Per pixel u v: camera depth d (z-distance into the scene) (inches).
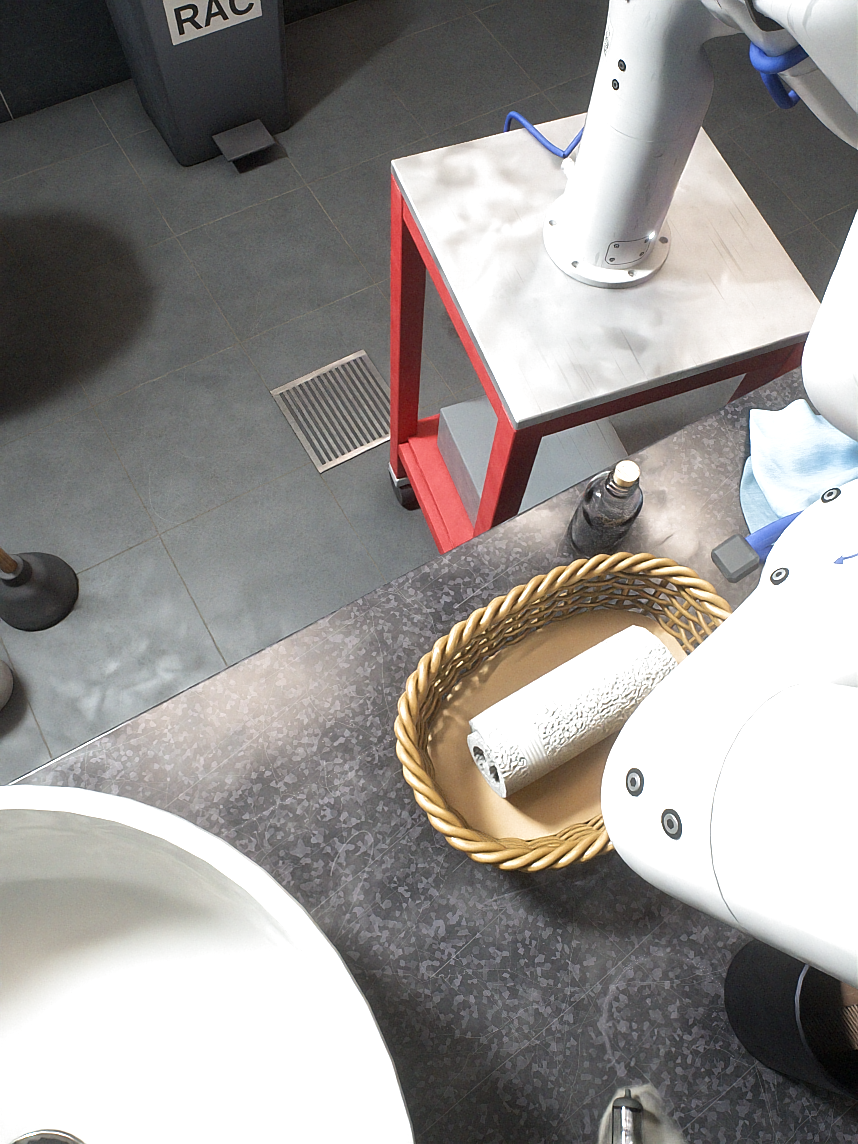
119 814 16.46
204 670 55.08
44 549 57.80
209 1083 18.42
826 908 7.66
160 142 72.34
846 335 10.15
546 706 20.53
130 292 66.25
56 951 19.21
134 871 19.24
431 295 67.38
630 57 25.03
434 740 22.08
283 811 21.58
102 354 63.97
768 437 26.02
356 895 20.90
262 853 21.18
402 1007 20.01
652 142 27.17
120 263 67.28
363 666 23.11
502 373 30.87
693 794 9.13
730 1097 19.59
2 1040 18.60
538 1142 19.10
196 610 56.61
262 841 21.29
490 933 20.70
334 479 60.78
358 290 67.26
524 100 76.09
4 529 58.24
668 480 25.72
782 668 9.74
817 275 69.83
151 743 22.09
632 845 10.12
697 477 25.80
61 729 53.26
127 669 54.89
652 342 31.68
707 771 9.06
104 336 64.59
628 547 24.81
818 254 70.69
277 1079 18.40
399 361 45.06
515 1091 19.46
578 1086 19.55
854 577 9.57
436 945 20.55
